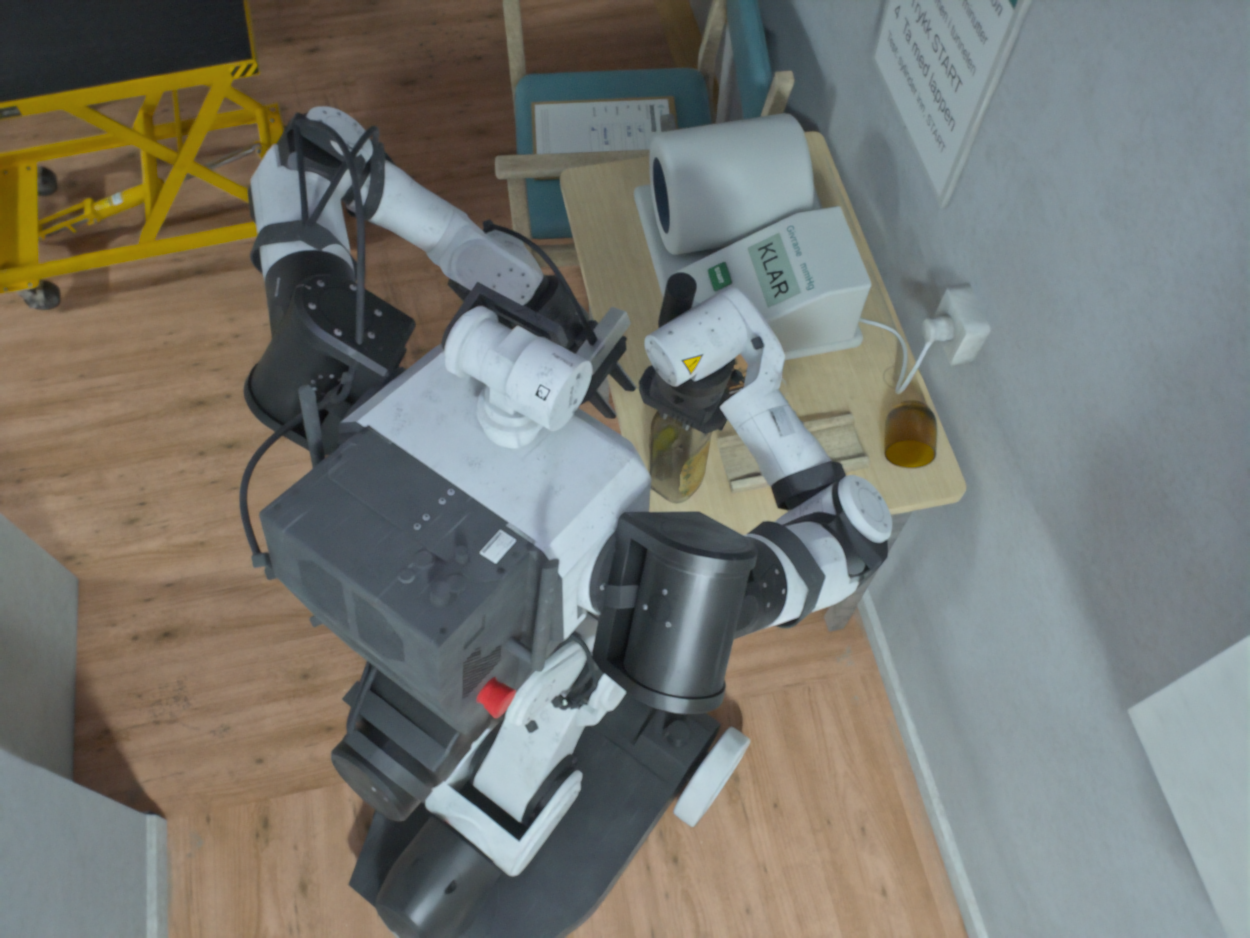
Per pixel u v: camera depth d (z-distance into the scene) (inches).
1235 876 35.16
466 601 33.08
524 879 73.24
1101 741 54.63
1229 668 33.50
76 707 85.36
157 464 95.83
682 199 64.09
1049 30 47.66
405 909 65.46
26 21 86.63
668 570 34.17
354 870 73.42
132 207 104.94
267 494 94.50
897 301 70.56
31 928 59.73
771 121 65.72
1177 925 50.71
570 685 60.12
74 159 113.04
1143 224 43.59
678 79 93.96
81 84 83.30
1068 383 51.49
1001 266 55.88
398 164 113.10
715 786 75.35
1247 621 41.72
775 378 45.12
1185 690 36.03
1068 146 47.85
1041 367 53.73
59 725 82.08
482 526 34.75
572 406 35.11
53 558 86.41
